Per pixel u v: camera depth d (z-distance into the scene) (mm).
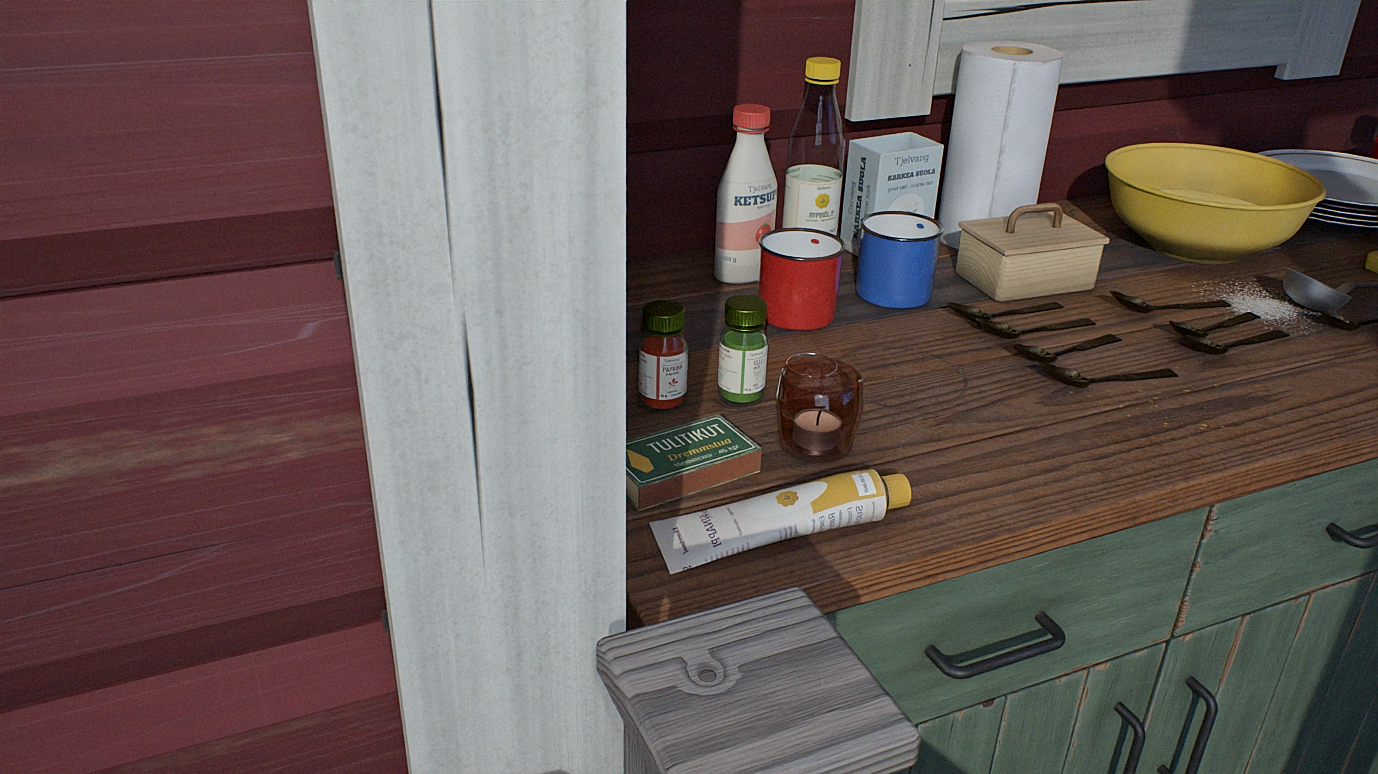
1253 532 1032
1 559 439
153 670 514
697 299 1212
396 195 417
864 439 963
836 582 797
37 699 497
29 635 458
